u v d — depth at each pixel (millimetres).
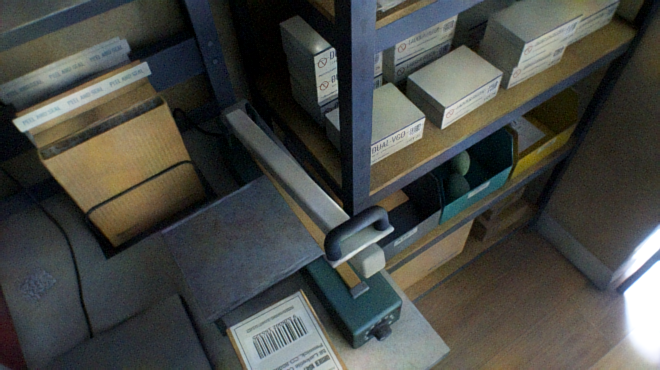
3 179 919
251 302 771
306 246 729
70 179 686
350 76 629
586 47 1076
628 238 1473
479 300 1668
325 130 971
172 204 845
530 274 1714
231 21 969
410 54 983
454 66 970
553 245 1772
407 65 1005
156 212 834
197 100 1054
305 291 777
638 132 1270
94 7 475
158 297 783
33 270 811
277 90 1042
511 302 1659
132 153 719
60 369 680
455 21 986
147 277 804
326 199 642
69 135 718
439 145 936
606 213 1499
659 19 1088
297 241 734
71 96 663
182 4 833
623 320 1607
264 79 1063
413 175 935
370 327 674
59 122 679
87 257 830
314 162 956
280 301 661
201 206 876
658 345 1556
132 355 687
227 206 776
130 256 828
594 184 1484
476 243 1648
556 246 1760
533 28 931
